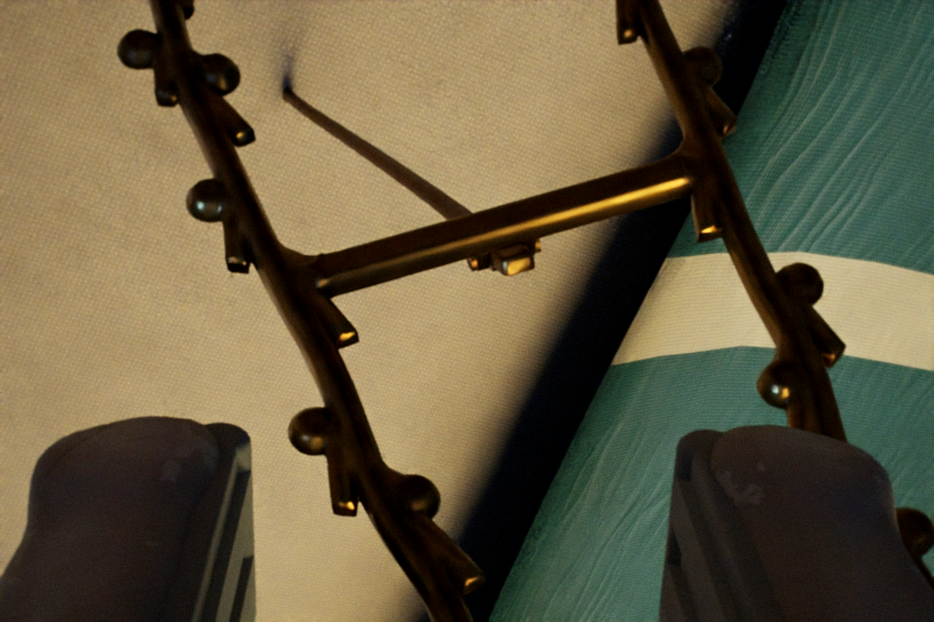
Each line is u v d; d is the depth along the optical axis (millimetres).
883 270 475
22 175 371
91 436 98
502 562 509
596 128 416
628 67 407
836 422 205
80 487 92
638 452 465
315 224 406
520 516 499
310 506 467
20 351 401
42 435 419
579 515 463
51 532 89
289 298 218
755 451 97
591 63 403
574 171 422
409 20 379
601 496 466
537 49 395
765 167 411
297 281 221
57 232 383
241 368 427
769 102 396
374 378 444
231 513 95
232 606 97
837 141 421
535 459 485
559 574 478
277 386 435
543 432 479
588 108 411
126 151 376
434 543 198
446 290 433
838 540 89
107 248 391
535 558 459
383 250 224
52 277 391
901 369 507
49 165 372
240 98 377
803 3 385
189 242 397
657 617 539
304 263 223
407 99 392
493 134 407
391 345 439
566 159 419
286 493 460
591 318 457
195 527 90
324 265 223
